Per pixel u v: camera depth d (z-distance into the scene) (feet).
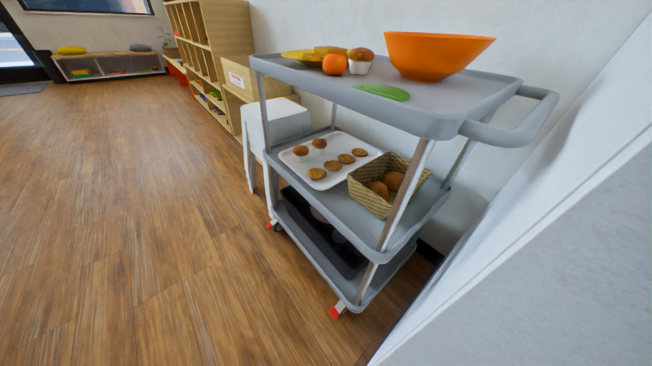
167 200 4.359
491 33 1.888
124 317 2.660
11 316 2.630
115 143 6.187
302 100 4.648
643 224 0.353
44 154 5.598
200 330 2.576
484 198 2.434
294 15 3.851
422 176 2.232
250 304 2.827
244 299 2.875
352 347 2.489
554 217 0.442
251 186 4.453
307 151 2.602
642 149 0.327
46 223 3.792
